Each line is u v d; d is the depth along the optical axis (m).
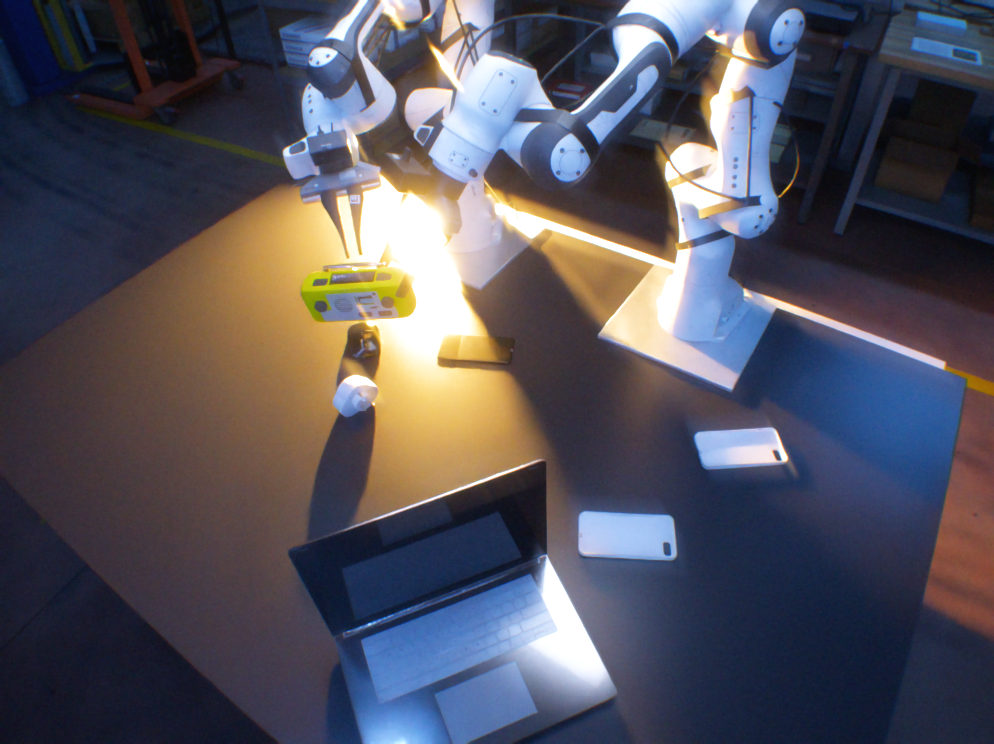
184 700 1.665
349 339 1.413
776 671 0.918
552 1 3.051
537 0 3.087
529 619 0.978
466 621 0.979
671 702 0.897
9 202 3.642
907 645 0.929
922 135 2.920
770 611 0.983
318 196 1.104
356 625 0.965
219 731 1.609
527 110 0.895
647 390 1.316
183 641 0.980
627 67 0.851
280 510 1.147
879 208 2.892
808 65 2.622
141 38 5.242
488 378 1.355
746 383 1.319
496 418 1.279
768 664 0.926
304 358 1.418
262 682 0.935
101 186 3.689
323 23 3.328
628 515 1.109
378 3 1.069
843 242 3.008
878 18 2.705
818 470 1.163
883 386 1.299
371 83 1.089
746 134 1.074
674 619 0.983
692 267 1.286
